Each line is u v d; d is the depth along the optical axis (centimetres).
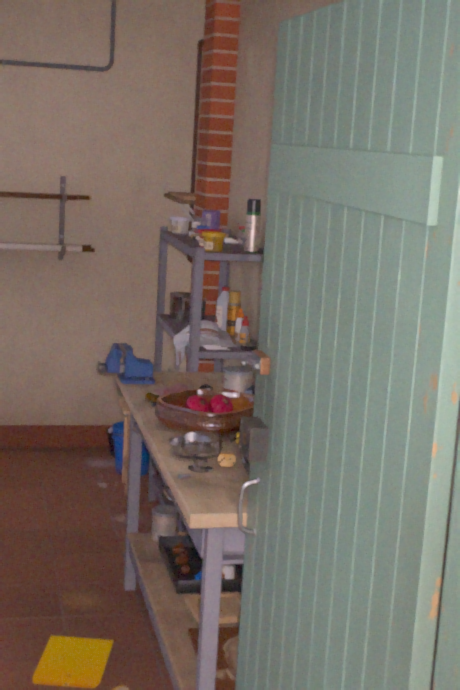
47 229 591.9
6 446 611.2
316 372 211.7
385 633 173.9
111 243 601.0
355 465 189.0
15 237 589.0
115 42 579.8
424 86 161.7
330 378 203.2
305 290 219.8
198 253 425.6
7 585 429.1
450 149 152.4
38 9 567.9
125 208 598.8
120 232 600.9
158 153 596.7
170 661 327.0
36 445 614.8
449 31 153.3
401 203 165.7
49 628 394.7
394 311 172.2
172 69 589.2
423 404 160.3
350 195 188.8
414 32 165.8
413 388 164.1
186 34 587.0
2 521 497.4
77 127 584.4
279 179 234.4
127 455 539.4
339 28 201.1
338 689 196.1
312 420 213.8
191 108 595.6
